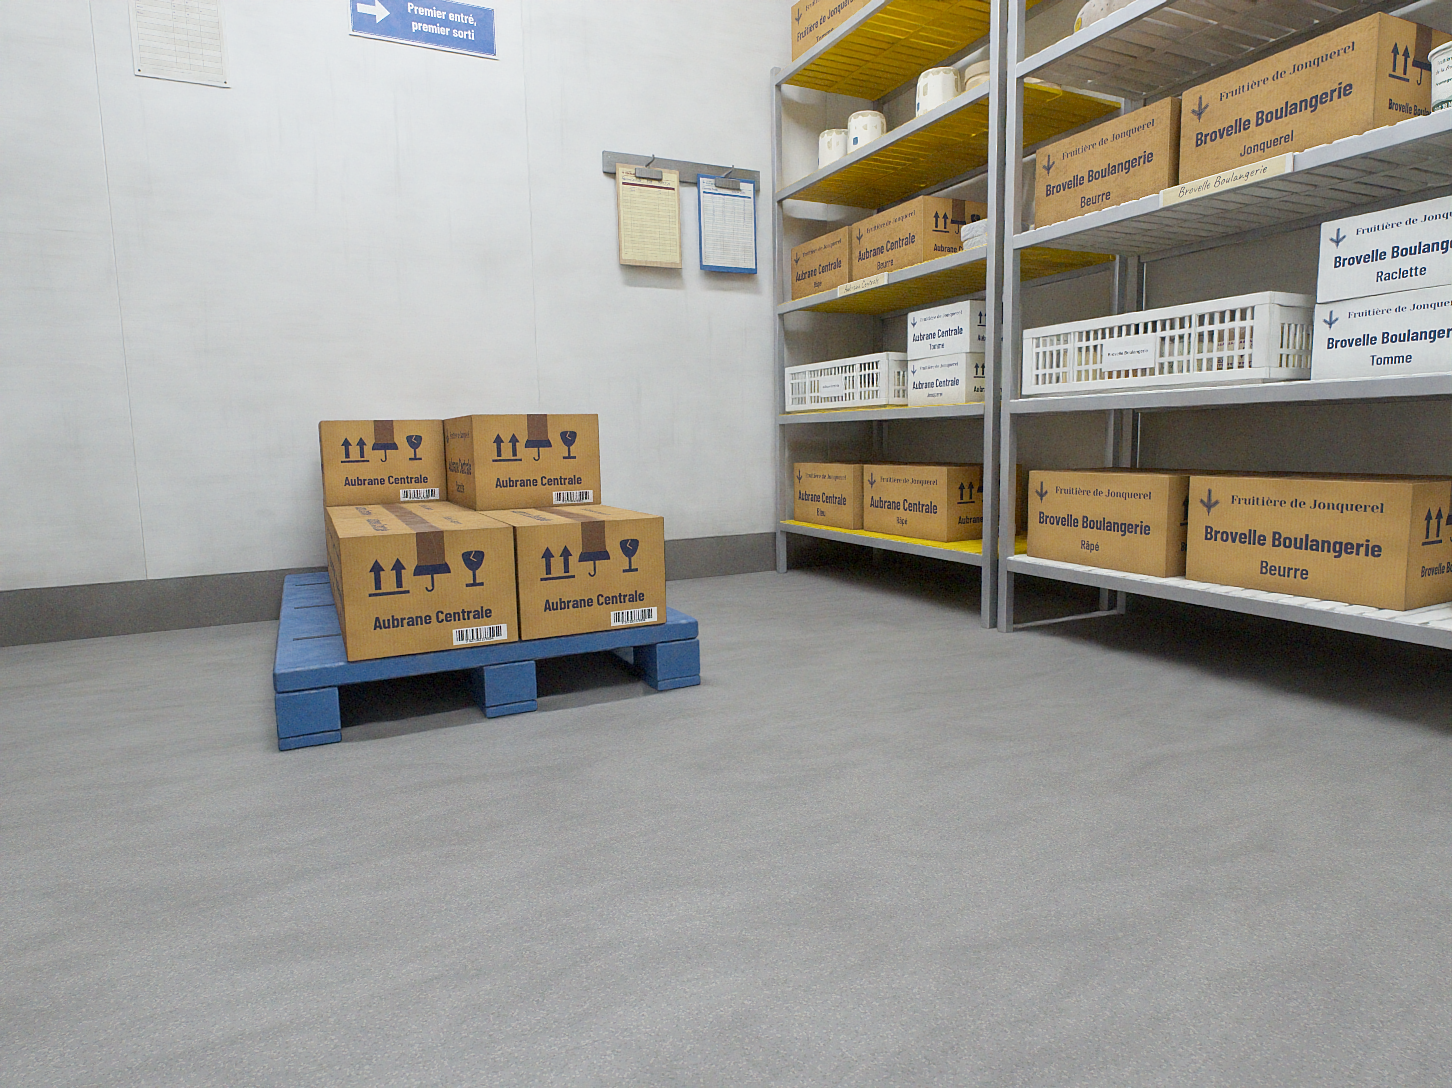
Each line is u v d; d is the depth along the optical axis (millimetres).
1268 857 1039
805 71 2985
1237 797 1208
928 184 2985
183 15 2331
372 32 2535
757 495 3260
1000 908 940
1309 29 1872
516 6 2710
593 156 2863
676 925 920
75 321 2296
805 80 3061
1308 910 924
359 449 2210
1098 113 2348
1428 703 1595
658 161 2944
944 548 2404
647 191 2911
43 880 1044
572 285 2873
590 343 2919
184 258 2389
